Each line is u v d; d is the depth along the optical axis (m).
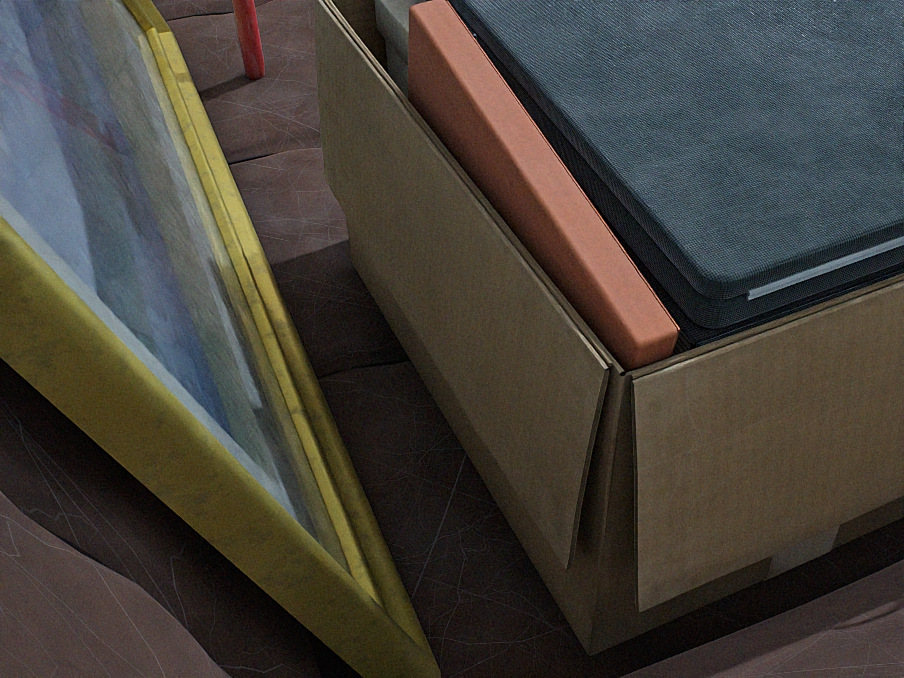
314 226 0.939
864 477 0.576
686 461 0.511
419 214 0.641
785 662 0.509
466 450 0.745
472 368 0.622
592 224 0.511
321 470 0.692
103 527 0.426
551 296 0.510
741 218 0.506
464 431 0.733
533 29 0.613
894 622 0.518
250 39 1.074
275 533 0.479
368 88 0.671
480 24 0.623
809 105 0.563
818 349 0.511
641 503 0.514
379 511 0.730
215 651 0.495
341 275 0.891
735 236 0.498
